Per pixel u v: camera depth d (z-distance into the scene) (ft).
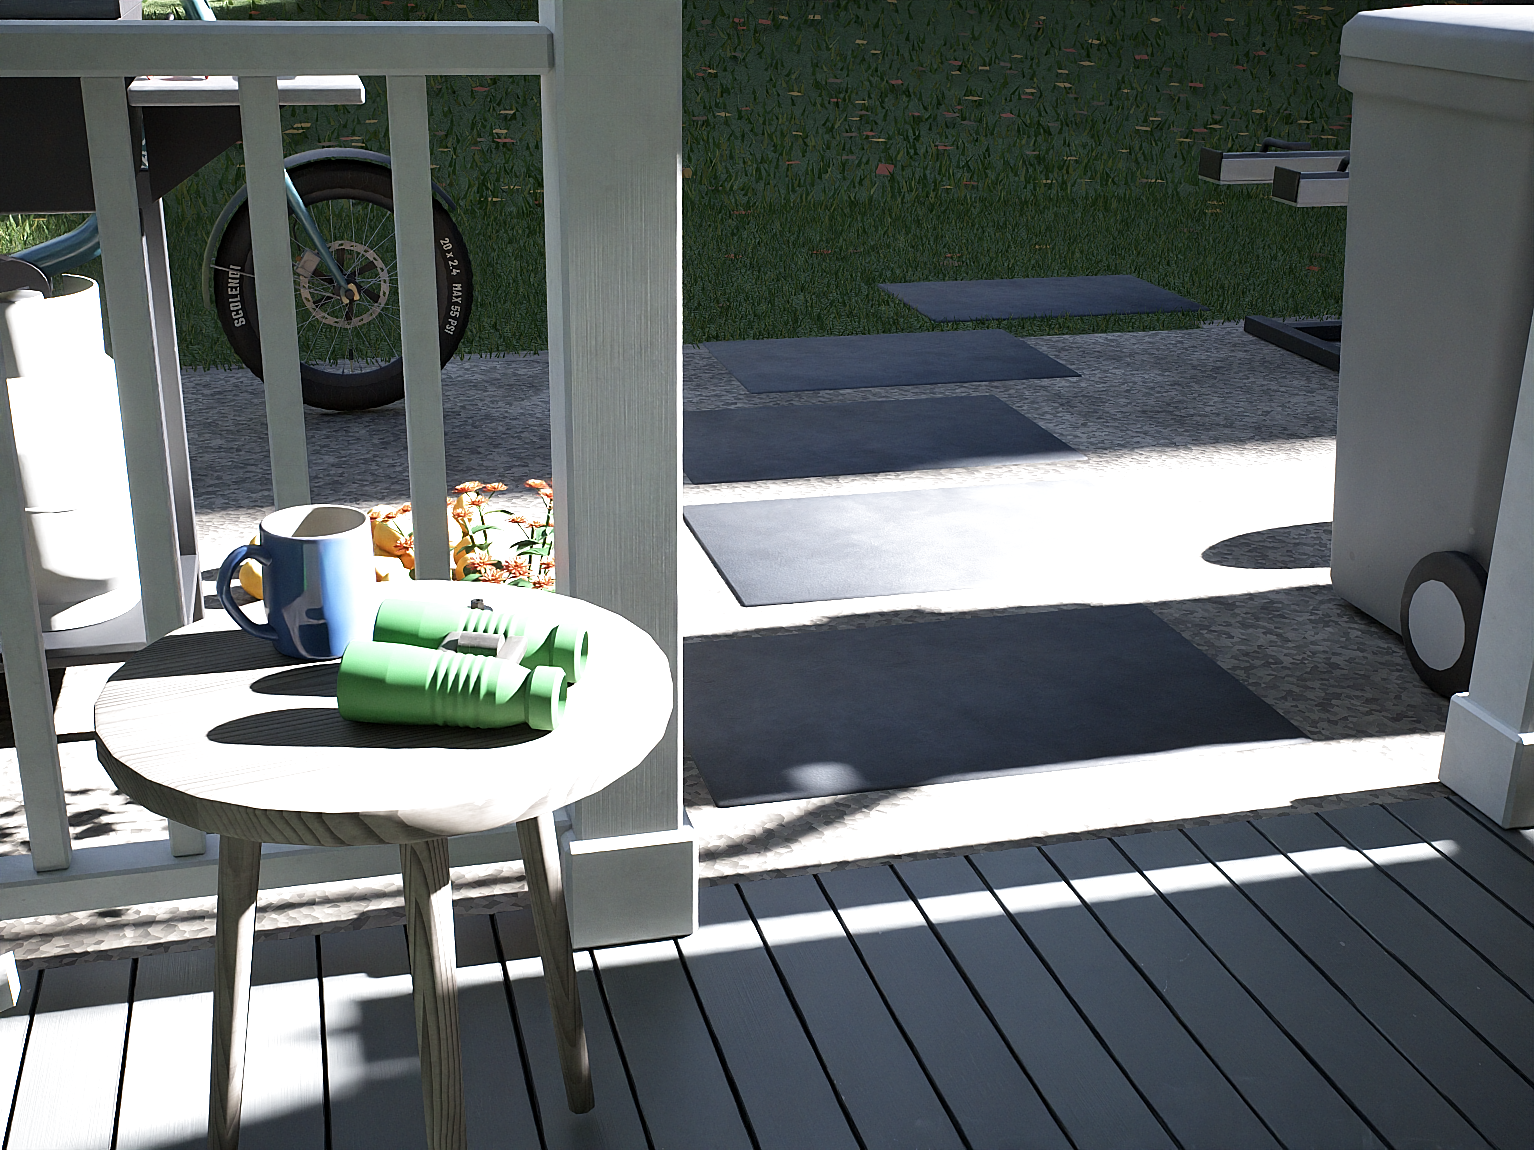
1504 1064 5.391
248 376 13.032
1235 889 6.336
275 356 5.127
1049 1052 5.407
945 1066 5.334
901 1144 4.993
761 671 8.069
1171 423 12.221
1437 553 7.886
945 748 7.352
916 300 15.933
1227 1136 5.048
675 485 5.448
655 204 5.132
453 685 3.779
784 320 14.841
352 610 4.173
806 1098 5.179
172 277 16.419
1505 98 7.184
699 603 8.892
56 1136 4.970
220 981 4.454
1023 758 7.276
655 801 5.811
